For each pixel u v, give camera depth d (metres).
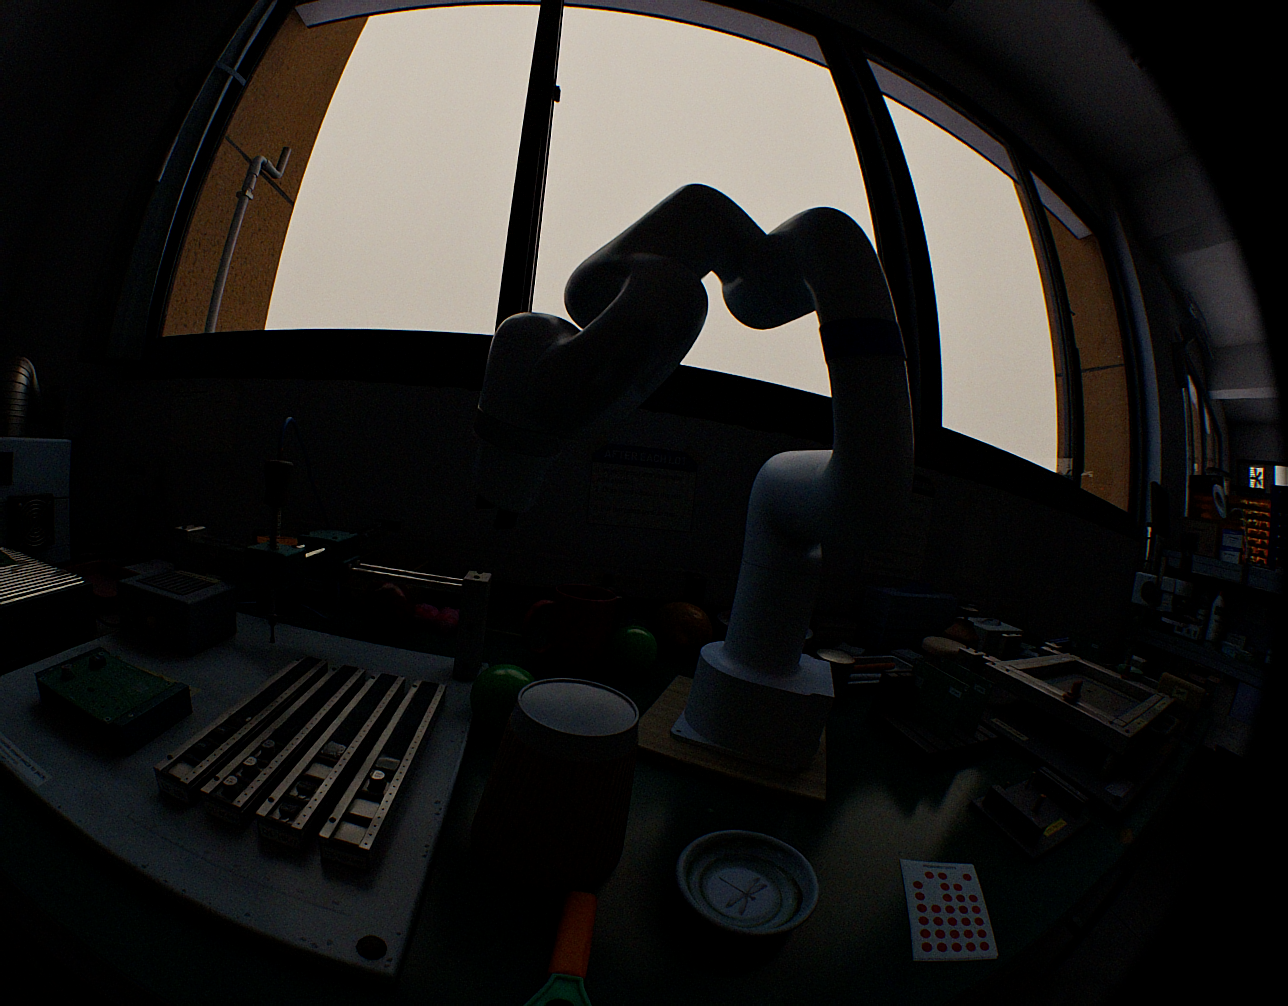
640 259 0.299
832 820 0.248
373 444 0.863
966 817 0.192
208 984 0.102
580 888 0.213
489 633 0.666
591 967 0.152
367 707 0.351
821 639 0.714
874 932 0.127
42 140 0.776
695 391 0.800
